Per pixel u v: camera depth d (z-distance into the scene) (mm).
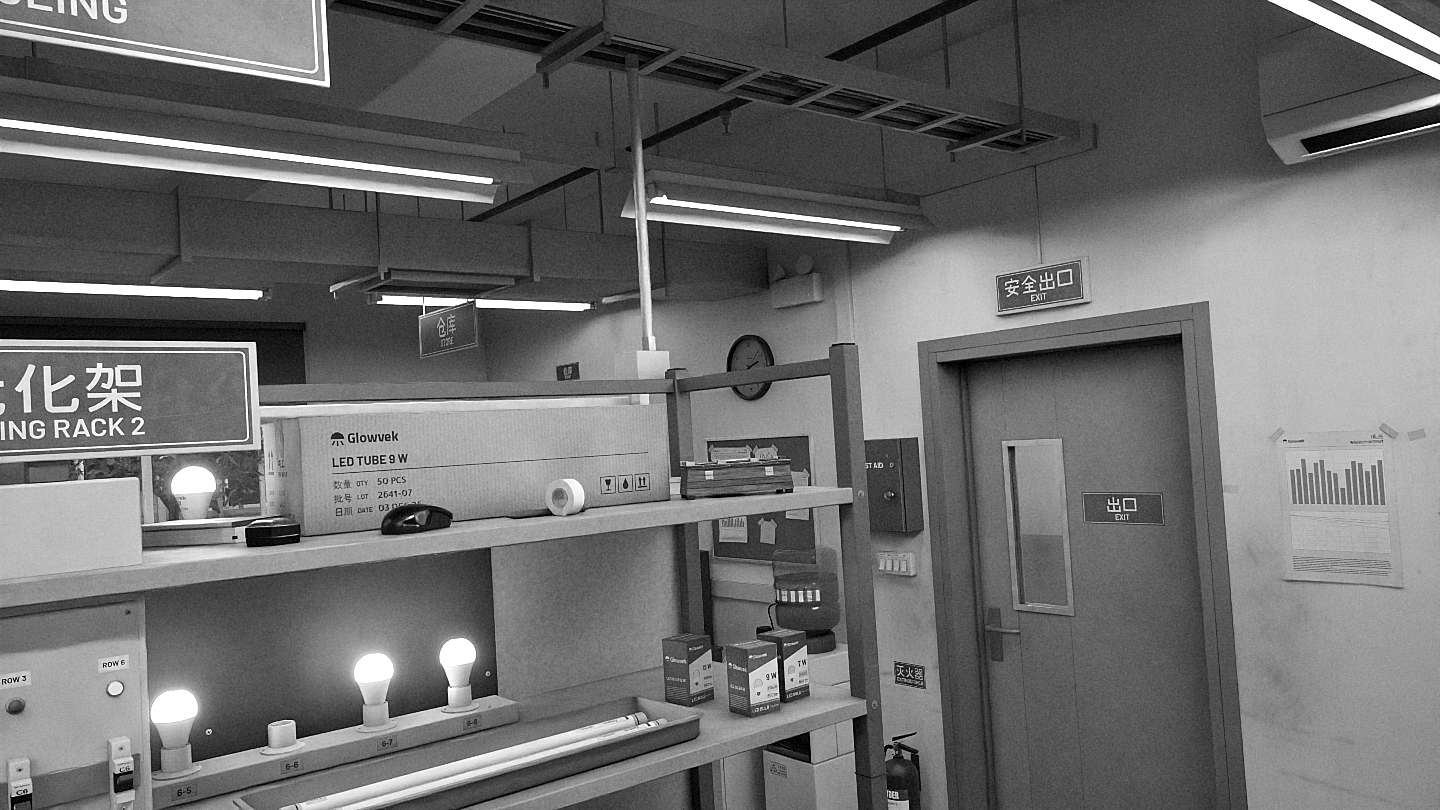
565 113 4420
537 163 5167
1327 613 2951
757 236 4785
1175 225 3256
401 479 1560
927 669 4080
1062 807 3812
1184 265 3237
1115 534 3615
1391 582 2822
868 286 4261
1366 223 2846
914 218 3772
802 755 4098
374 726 1736
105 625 1183
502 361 6764
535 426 1693
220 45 1204
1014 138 3357
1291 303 2999
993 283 3754
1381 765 2859
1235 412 3130
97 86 2224
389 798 1413
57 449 1217
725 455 4991
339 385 1846
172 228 3206
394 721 1774
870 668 1892
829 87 2687
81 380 1236
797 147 4562
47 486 1159
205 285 4397
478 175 2660
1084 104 3486
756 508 1747
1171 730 3481
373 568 1882
